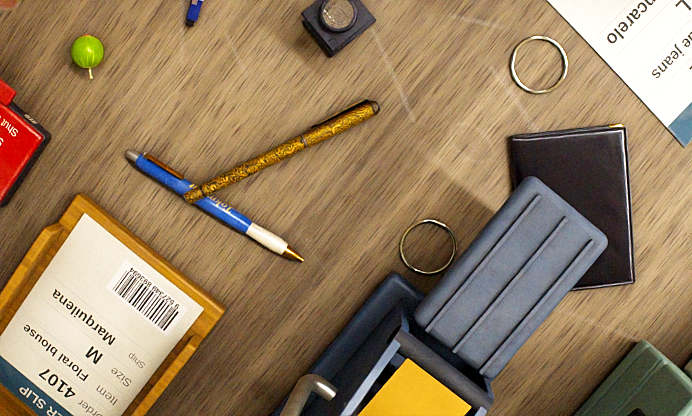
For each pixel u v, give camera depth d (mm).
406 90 531
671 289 542
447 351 535
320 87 534
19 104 545
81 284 547
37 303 551
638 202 534
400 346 465
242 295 557
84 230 542
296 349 560
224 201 548
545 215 466
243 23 530
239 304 558
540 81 526
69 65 540
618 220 530
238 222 538
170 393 570
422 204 542
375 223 545
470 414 471
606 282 536
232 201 548
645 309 544
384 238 546
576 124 529
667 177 531
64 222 543
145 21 533
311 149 540
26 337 555
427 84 530
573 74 524
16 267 562
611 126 525
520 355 553
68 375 558
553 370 554
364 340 536
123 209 552
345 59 530
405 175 539
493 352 479
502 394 558
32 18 536
